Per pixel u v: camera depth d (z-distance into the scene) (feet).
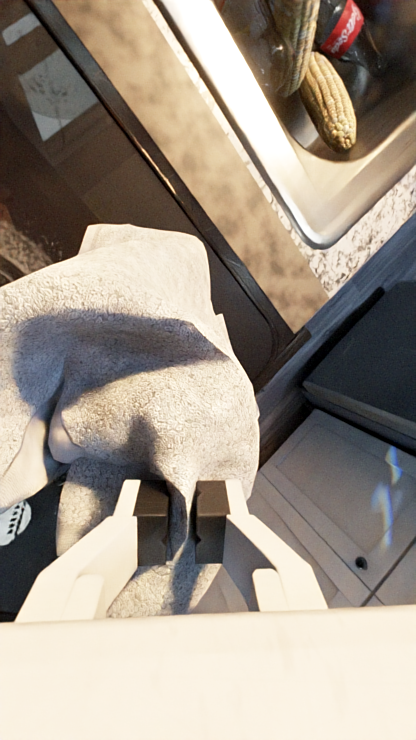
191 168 0.712
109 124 0.647
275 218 0.809
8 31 0.565
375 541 2.682
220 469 0.342
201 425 0.291
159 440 0.286
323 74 1.186
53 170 0.626
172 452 0.284
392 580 2.389
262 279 0.825
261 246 0.807
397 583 2.356
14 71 0.578
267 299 0.845
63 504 0.377
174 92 0.672
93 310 0.265
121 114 0.648
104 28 0.609
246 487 0.354
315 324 4.558
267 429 4.577
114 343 0.348
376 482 3.055
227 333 0.825
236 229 0.775
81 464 0.391
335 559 2.760
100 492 0.388
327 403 4.028
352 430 3.670
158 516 0.266
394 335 3.707
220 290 0.797
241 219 0.775
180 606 0.322
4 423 0.312
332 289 0.926
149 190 0.696
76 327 0.287
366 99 1.510
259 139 0.757
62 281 0.250
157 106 0.665
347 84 1.491
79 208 0.653
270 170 0.780
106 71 0.623
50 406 0.395
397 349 3.505
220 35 0.687
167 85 0.665
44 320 0.260
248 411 0.321
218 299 0.799
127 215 0.689
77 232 0.660
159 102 0.665
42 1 0.572
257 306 0.836
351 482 3.225
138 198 0.691
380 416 3.040
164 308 0.278
